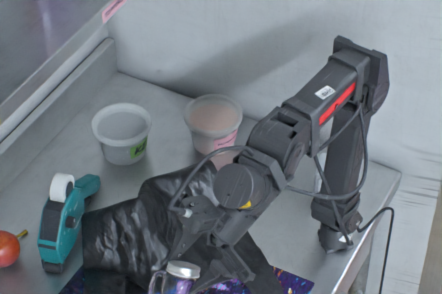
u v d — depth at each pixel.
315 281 1.759
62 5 1.521
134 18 2.077
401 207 2.046
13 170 1.930
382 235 2.130
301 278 1.763
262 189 1.347
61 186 1.724
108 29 2.140
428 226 2.043
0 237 1.750
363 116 1.577
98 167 1.969
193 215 1.337
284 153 1.363
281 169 1.399
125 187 1.929
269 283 1.743
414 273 2.158
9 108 1.373
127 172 1.959
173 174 1.880
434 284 2.147
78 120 2.071
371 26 1.785
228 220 1.392
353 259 1.798
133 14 2.071
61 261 1.752
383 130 1.933
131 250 1.775
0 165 1.882
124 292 1.689
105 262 1.779
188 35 2.030
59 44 1.450
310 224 1.857
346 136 1.618
